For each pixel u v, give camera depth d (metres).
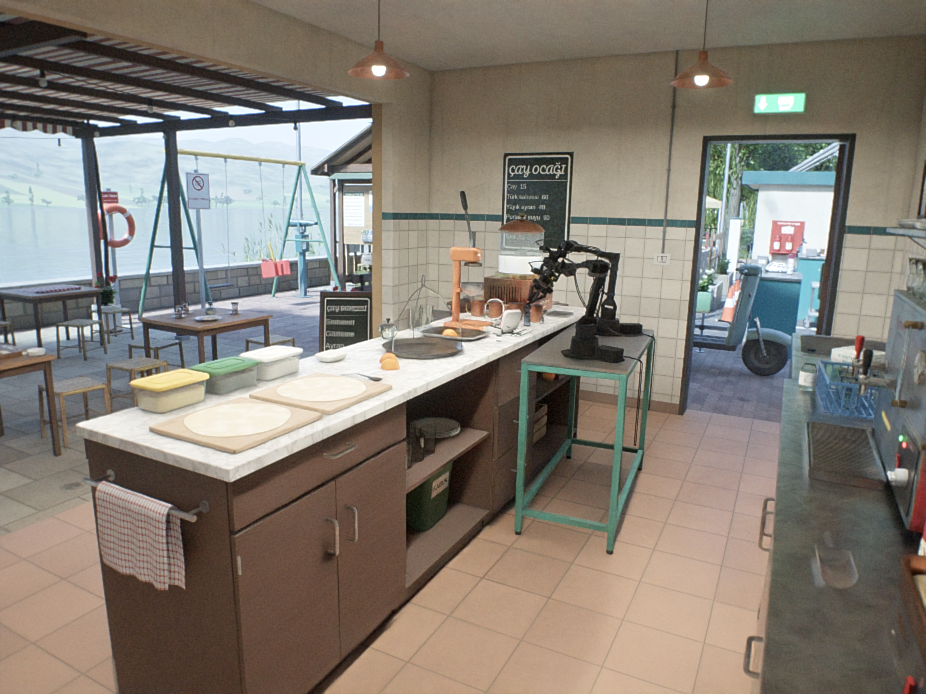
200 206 7.433
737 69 4.368
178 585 1.715
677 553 2.922
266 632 1.708
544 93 5.024
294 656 1.828
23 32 3.160
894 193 4.068
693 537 3.071
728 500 3.480
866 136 4.085
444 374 2.403
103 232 7.943
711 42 4.278
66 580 2.583
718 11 3.616
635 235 4.891
